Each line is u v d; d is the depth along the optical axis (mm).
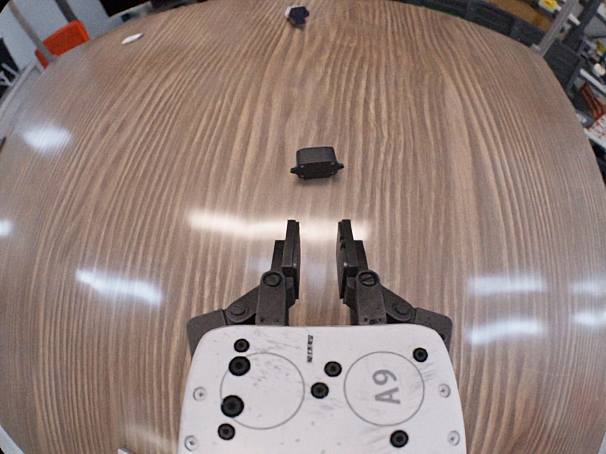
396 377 74
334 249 245
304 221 254
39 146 311
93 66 377
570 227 249
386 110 297
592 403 163
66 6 502
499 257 240
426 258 241
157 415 192
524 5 533
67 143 303
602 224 249
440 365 77
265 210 258
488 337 215
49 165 292
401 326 92
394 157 275
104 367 205
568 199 262
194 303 230
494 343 212
